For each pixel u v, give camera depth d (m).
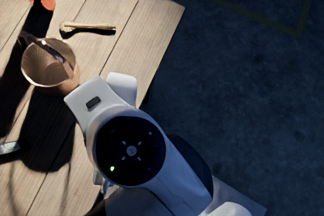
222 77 1.890
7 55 0.912
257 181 1.751
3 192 0.817
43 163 0.845
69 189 0.835
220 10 2.004
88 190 0.839
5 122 0.863
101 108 0.428
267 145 1.809
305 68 1.956
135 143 0.302
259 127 1.832
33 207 0.815
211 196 0.370
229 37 1.962
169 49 1.904
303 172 1.788
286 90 1.906
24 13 0.951
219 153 1.772
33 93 0.891
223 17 1.993
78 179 0.843
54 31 0.944
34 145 0.855
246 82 1.896
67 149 0.860
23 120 0.869
